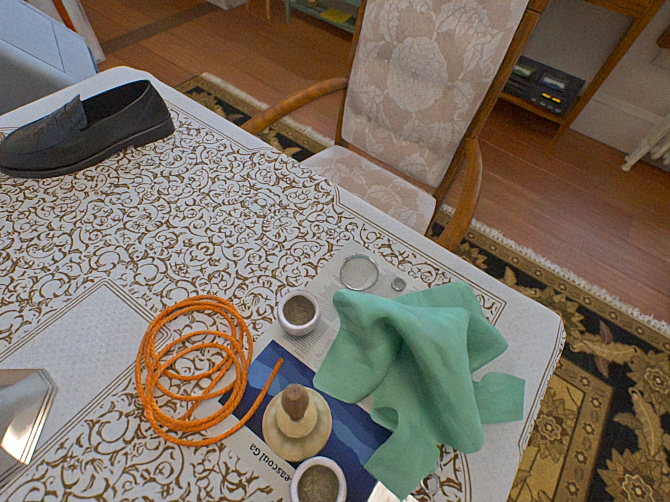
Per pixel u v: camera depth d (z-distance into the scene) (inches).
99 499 14.66
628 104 75.03
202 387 17.36
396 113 36.19
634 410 48.30
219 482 15.33
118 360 17.71
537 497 41.70
